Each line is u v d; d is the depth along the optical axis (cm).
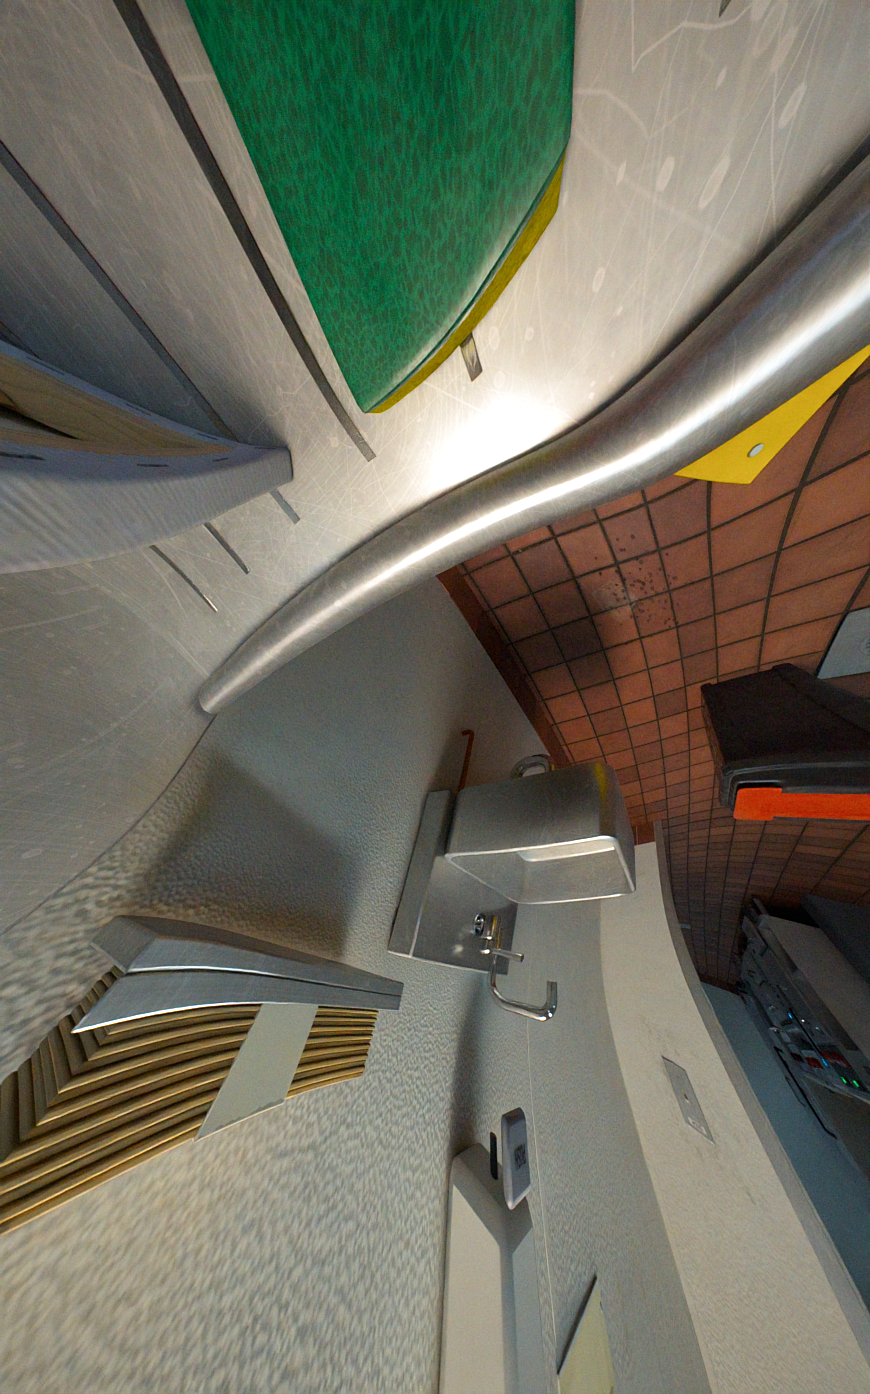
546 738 143.8
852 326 8.7
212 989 19.5
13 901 19.8
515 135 8.2
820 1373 104.5
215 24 8.6
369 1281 35.7
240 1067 20.9
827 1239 109.2
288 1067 22.9
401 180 8.7
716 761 105.2
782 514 74.5
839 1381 103.4
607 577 98.9
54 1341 22.6
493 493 13.0
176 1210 25.7
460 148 8.4
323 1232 32.6
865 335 9.0
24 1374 22.0
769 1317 108.6
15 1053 21.5
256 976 21.5
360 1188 35.6
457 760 80.7
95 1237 23.4
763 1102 627.7
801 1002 263.9
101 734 23.4
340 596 18.2
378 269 9.4
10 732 20.9
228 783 35.1
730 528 77.6
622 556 92.2
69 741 22.2
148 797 24.8
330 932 39.6
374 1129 37.4
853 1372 103.2
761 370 9.0
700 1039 128.8
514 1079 63.9
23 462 8.0
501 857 72.5
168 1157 25.4
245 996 20.7
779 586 85.4
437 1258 42.3
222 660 29.5
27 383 13.5
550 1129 71.4
